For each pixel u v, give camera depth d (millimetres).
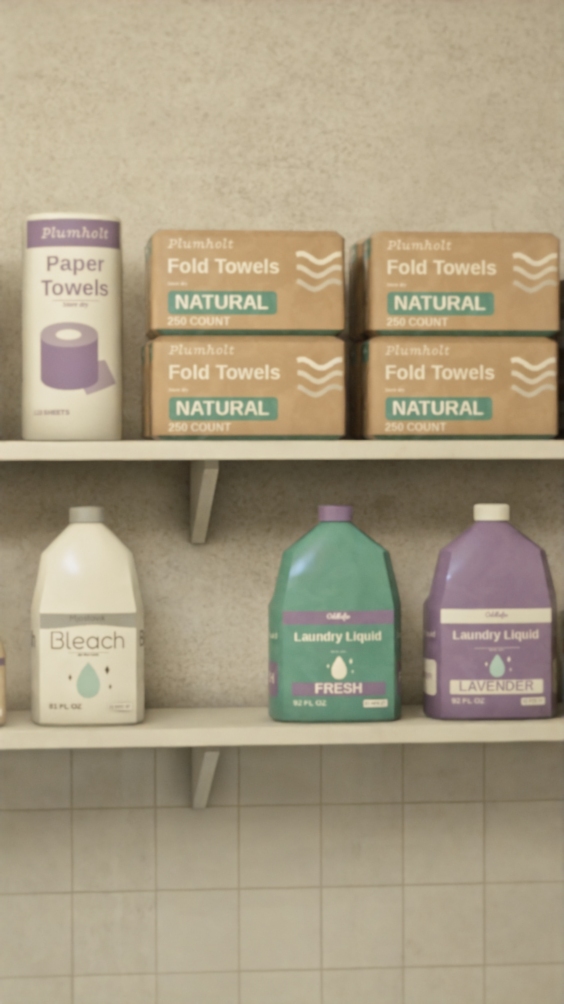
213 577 3378
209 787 3288
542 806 3427
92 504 3357
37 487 3349
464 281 3170
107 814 3359
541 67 3417
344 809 3396
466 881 3417
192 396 3133
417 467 3407
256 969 3386
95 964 3361
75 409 3117
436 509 3411
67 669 3128
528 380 3182
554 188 3422
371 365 3162
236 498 3379
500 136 3412
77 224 3113
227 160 3370
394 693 3184
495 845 3420
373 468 3400
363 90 3390
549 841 3429
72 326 3115
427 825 3409
